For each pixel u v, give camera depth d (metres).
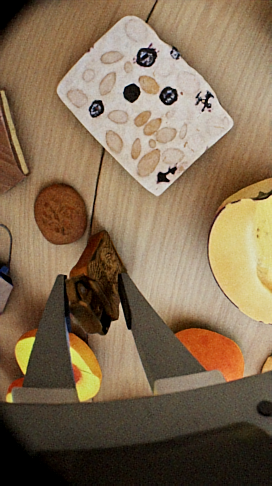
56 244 0.166
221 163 0.183
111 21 0.128
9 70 0.114
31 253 0.167
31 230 0.161
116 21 0.129
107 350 0.214
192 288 0.211
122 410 0.070
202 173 0.182
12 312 0.177
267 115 0.178
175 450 0.054
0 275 0.151
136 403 0.075
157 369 0.110
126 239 0.185
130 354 0.221
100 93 0.134
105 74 0.130
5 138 0.122
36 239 0.165
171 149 0.158
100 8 0.121
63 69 0.130
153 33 0.129
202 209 0.191
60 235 0.164
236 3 0.144
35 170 0.149
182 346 0.127
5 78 0.115
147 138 0.152
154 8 0.133
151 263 0.196
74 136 0.150
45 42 0.117
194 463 0.050
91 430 0.059
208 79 0.160
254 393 0.094
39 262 0.171
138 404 0.075
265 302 0.186
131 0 0.125
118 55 0.128
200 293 0.214
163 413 0.075
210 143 0.163
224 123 0.160
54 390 0.077
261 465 0.054
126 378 0.230
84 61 0.123
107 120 0.141
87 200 0.168
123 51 0.128
